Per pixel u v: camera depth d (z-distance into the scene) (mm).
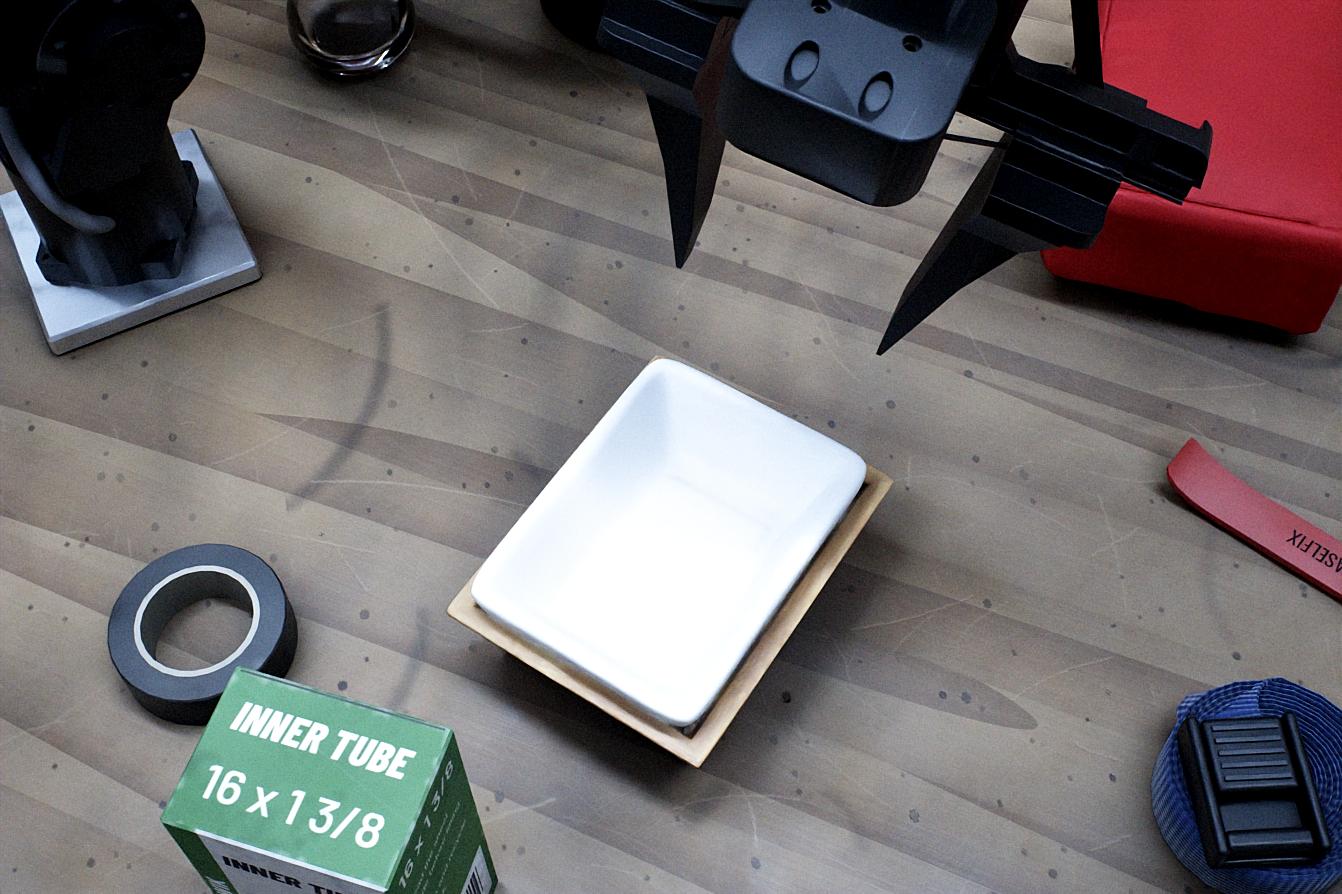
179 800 416
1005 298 647
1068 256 625
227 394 630
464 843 466
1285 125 603
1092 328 638
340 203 684
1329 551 574
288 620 556
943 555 583
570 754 544
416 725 426
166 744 549
